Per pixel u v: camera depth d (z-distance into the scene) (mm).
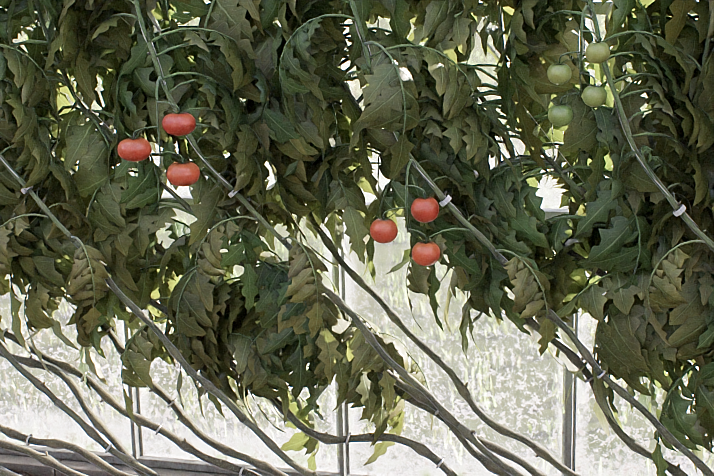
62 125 3346
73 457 3957
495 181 3063
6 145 3315
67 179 3277
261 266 3289
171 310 3344
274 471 3535
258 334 3371
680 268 2799
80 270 3125
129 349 3443
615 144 2966
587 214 3004
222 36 3105
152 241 3348
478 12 3092
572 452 3567
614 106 2966
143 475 3533
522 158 3112
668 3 2896
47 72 3381
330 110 3176
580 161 3100
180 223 3428
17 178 3214
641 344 3044
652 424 3294
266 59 3123
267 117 3139
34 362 3559
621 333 3046
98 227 3325
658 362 3040
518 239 3114
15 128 3197
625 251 3001
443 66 2905
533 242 3058
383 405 3510
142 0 3204
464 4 2982
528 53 2903
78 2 3106
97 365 3554
